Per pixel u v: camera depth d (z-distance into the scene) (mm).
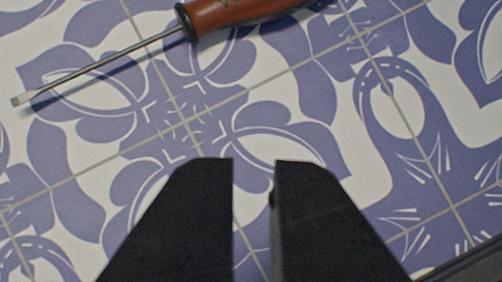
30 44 344
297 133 345
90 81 343
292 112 346
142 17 348
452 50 353
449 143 348
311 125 345
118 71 344
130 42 346
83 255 333
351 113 347
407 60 352
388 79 350
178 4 330
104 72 344
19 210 334
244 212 339
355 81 349
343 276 191
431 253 341
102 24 346
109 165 339
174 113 343
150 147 340
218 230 201
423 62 352
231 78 346
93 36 345
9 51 343
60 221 334
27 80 341
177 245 196
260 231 338
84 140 339
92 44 345
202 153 341
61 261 332
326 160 344
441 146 347
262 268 336
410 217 343
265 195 340
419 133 348
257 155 342
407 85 350
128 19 347
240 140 343
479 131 349
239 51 348
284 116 345
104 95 342
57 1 347
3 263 331
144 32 347
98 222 335
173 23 348
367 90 349
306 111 346
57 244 333
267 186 341
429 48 353
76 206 336
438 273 328
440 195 344
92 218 335
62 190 336
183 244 197
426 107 349
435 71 352
